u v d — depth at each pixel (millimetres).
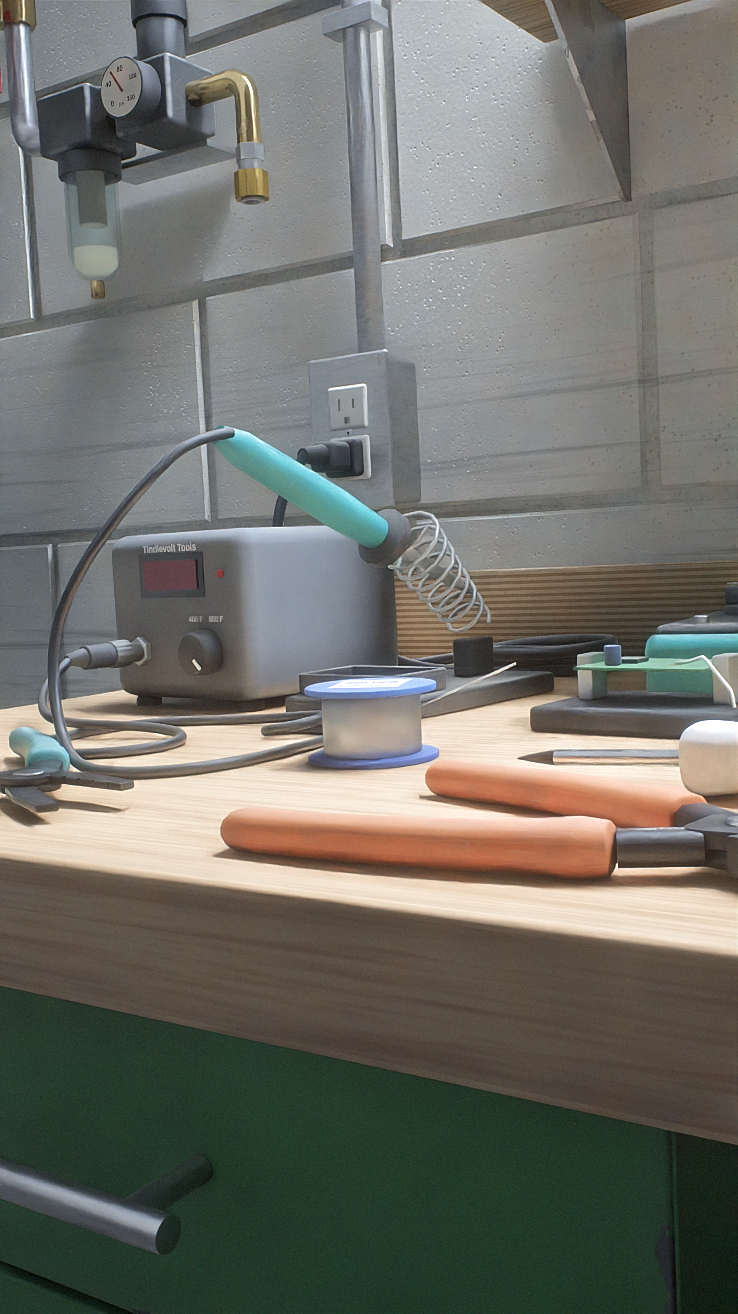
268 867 371
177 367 1152
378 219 1005
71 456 1236
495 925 309
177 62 1005
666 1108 289
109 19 1157
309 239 1060
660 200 899
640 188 901
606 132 868
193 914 363
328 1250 411
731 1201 380
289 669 759
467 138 971
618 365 923
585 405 940
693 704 589
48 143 1074
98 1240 471
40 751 530
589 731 594
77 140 1055
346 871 362
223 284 1120
